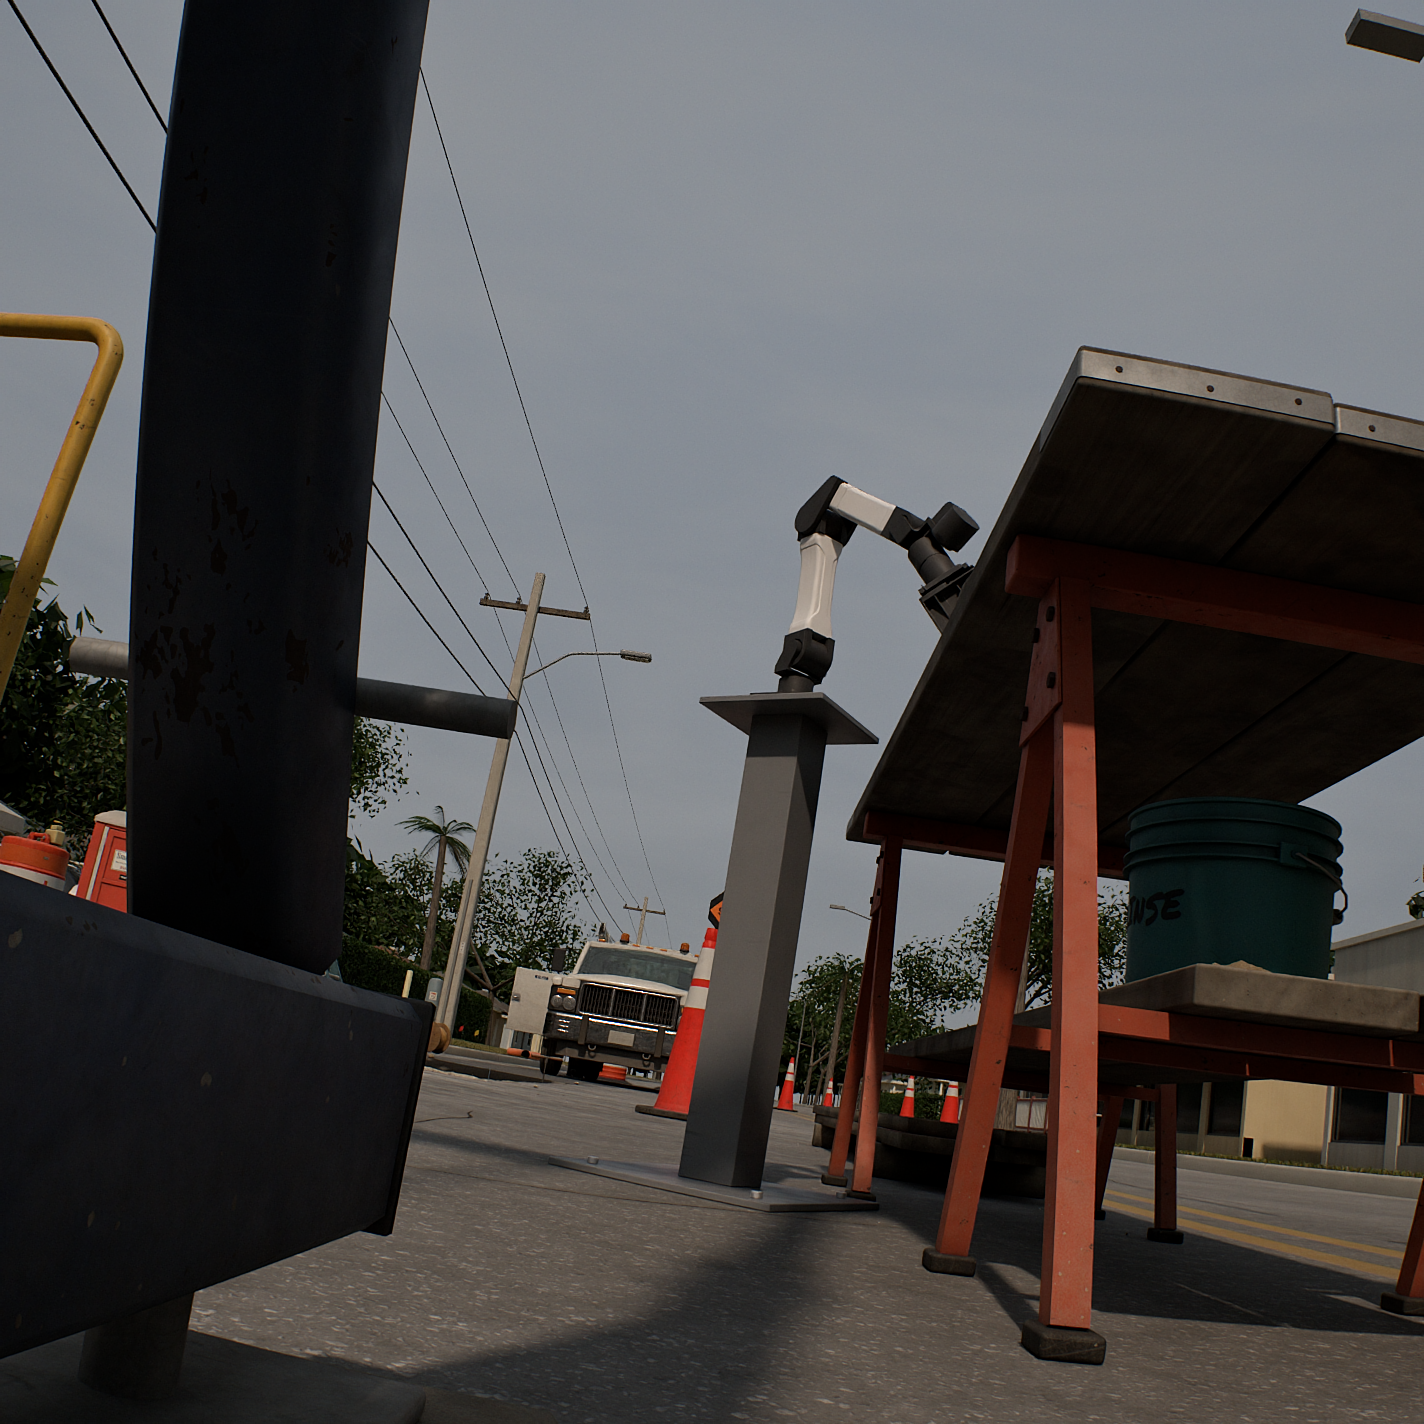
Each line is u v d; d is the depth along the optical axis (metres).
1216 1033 0.936
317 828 0.326
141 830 0.308
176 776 0.304
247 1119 0.262
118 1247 0.204
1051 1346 0.788
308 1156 0.308
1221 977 0.894
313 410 0.281
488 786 22.175
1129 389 0.953
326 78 0.259
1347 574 1.164
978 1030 1.240
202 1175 0.240
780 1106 19.926
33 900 0.171
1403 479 0.982
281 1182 0.289
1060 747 1.087
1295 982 0.891
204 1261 0.244
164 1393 0.288
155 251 0.276
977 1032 1.244
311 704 0.308
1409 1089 1.198
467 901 21.519
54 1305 0.182
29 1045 0.169
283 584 0.289
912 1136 2.688
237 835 0.306
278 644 0.292
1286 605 1.187
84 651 0.347
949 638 1.523
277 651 0.293
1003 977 1.222
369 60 0.265
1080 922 0.982
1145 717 1.661
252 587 0.290
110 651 0.347
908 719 1.849
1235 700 1.542
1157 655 1.449
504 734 0.342
